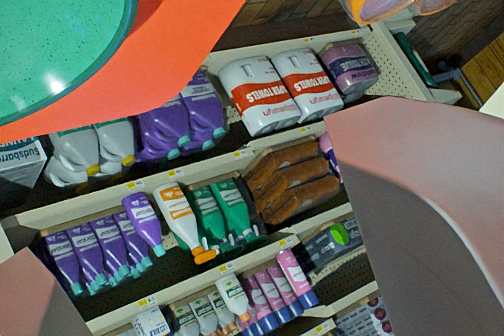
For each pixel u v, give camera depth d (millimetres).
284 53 2634
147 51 556
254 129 2422
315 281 2668
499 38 4353
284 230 2332
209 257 2083
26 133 577
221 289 2069
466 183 74
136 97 623
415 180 78
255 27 2645
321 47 2812
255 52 2522
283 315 2221
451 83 4693
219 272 2057
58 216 1890
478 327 75
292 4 2670
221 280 2072
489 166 75
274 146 2425
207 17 556
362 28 2943
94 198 1949
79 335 94
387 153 89
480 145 81
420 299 93
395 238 89
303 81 2606
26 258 108
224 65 2482
